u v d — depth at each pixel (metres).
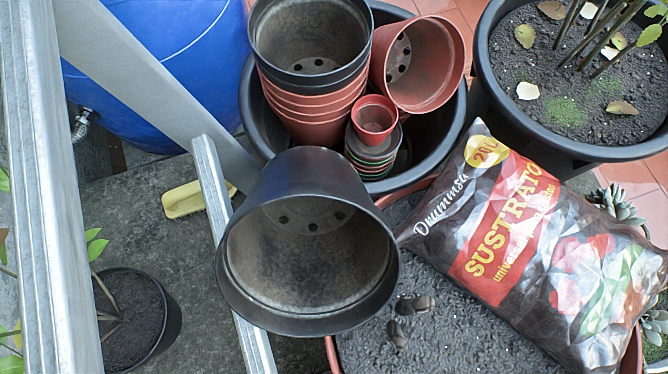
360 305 0.509
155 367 0.768
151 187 0.893
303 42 0.681
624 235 0.534
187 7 0.723
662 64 0.685
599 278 0.508
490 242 0.531
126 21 0.668
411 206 0.643
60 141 0.270
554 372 0.559
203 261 0.837
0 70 0.279
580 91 0.672
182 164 0.911
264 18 0.596
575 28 0.713
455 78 0.646
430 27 0.635
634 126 0.646
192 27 0.759
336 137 0.740
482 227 0.536
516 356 0.566
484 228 0.535
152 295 0.693
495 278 0.537
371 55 0.635
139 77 0.442
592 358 0.515
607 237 0.528
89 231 0.599
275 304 0.517
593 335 0.507
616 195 0.773
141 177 0.901
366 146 0.664
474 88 0.747
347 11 0.611
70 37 0.370
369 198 0.474
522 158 0.579
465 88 0.663
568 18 0.642
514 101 0.664
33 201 0.243
